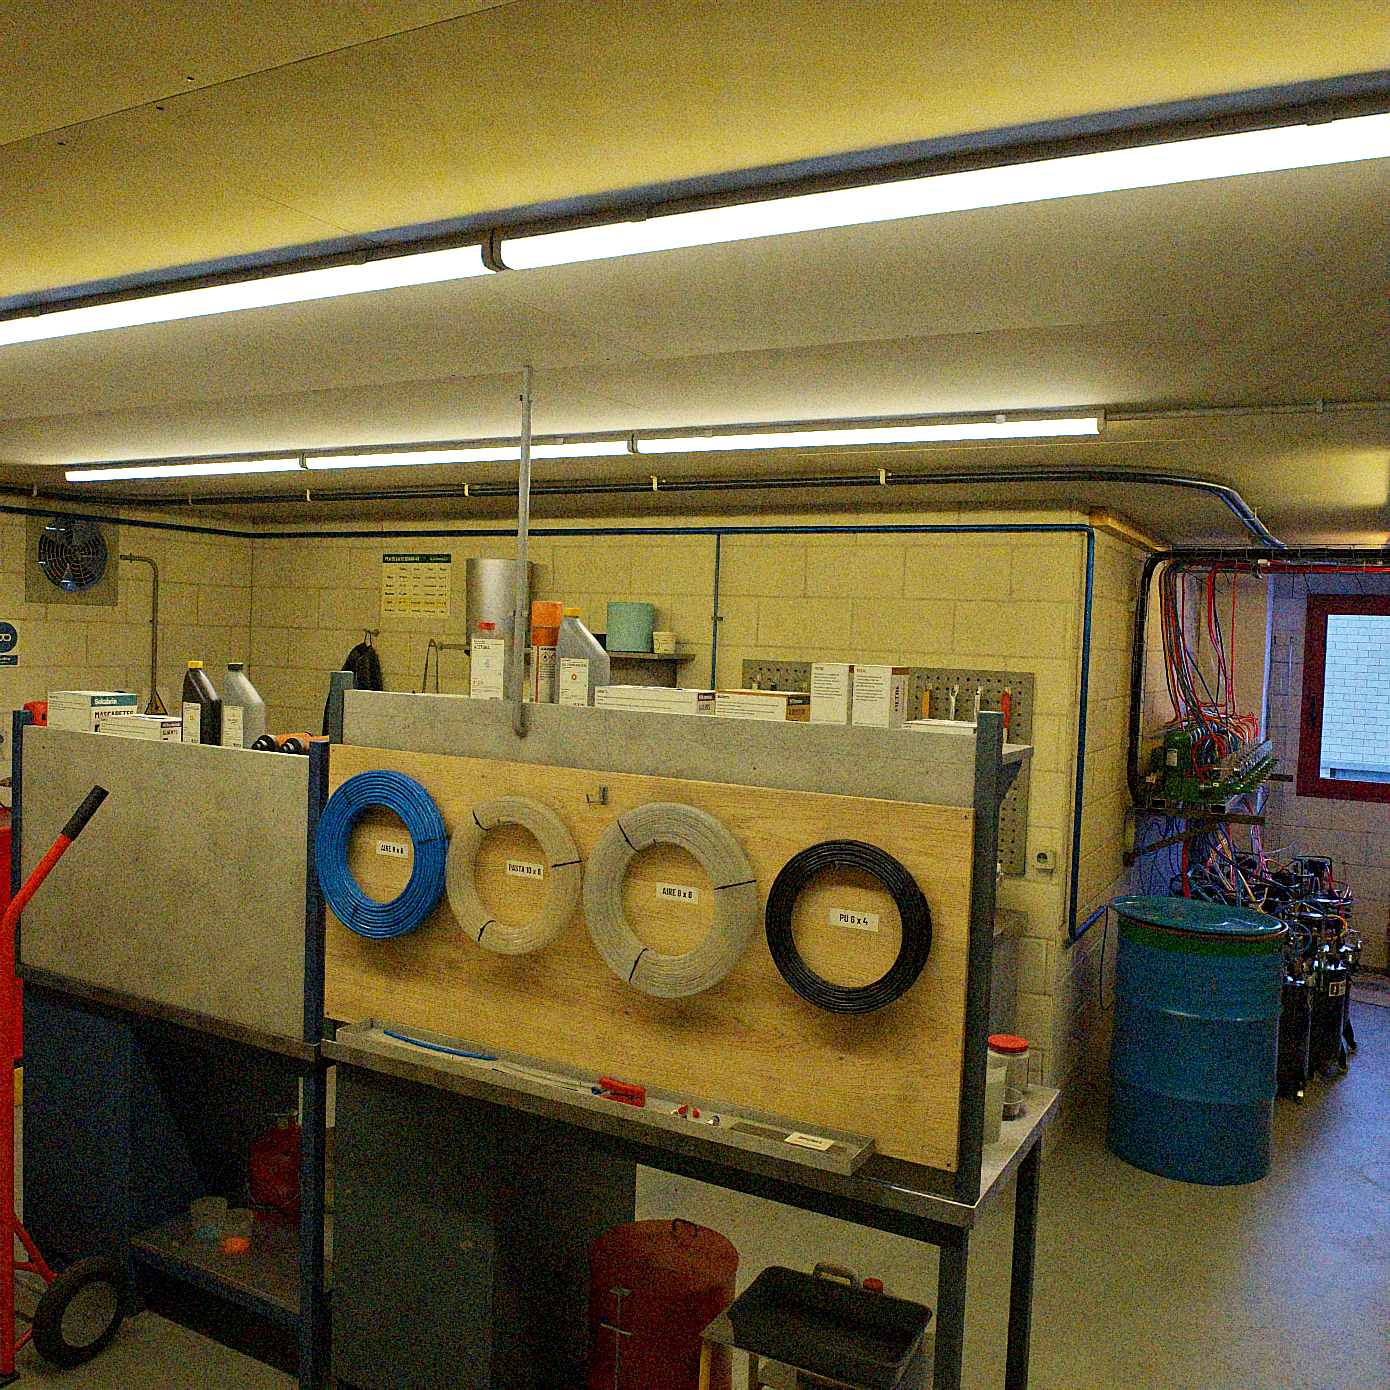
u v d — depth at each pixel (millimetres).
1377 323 1892
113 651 5619
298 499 4930
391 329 2185
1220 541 5697
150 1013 3063
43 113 1275
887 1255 3692
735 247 1656
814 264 1718
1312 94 1128
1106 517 4458
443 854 2523
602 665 2555
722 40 1076
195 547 5984
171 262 1810
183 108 1255
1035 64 1096
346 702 2736
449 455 3538
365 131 1303
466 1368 2630
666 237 1487
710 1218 3893
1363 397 2436
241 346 2359
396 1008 2640
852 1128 2139
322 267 1754
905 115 1216
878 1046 2114
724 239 1473
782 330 2095
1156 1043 4322
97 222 1632
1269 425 2780
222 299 1857
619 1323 2648
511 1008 2492
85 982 3191
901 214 1362
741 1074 2242
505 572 5211
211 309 1888
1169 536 5554
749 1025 2233
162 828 3043
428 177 1433
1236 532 5249
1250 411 2535
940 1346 2119
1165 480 3482
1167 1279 3593
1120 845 5417
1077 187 1260
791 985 2139
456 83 1180
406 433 3375
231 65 1153
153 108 1257
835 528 4696
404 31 1080
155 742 3049
